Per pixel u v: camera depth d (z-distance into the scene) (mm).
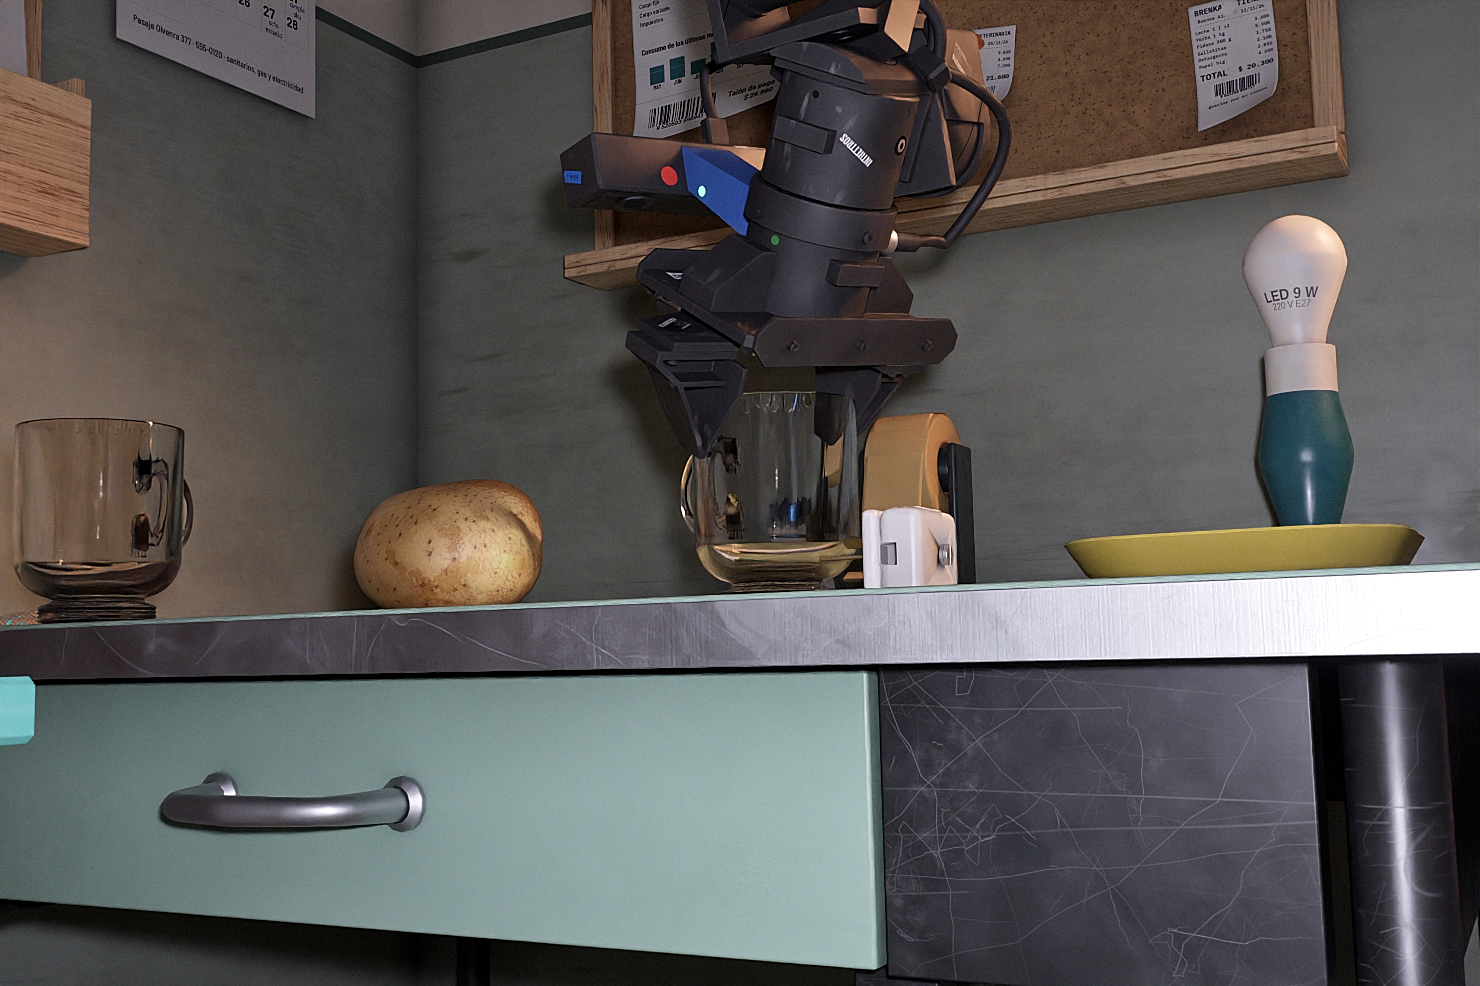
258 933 1232
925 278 1218
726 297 627
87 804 663
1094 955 458
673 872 525
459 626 534
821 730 503
